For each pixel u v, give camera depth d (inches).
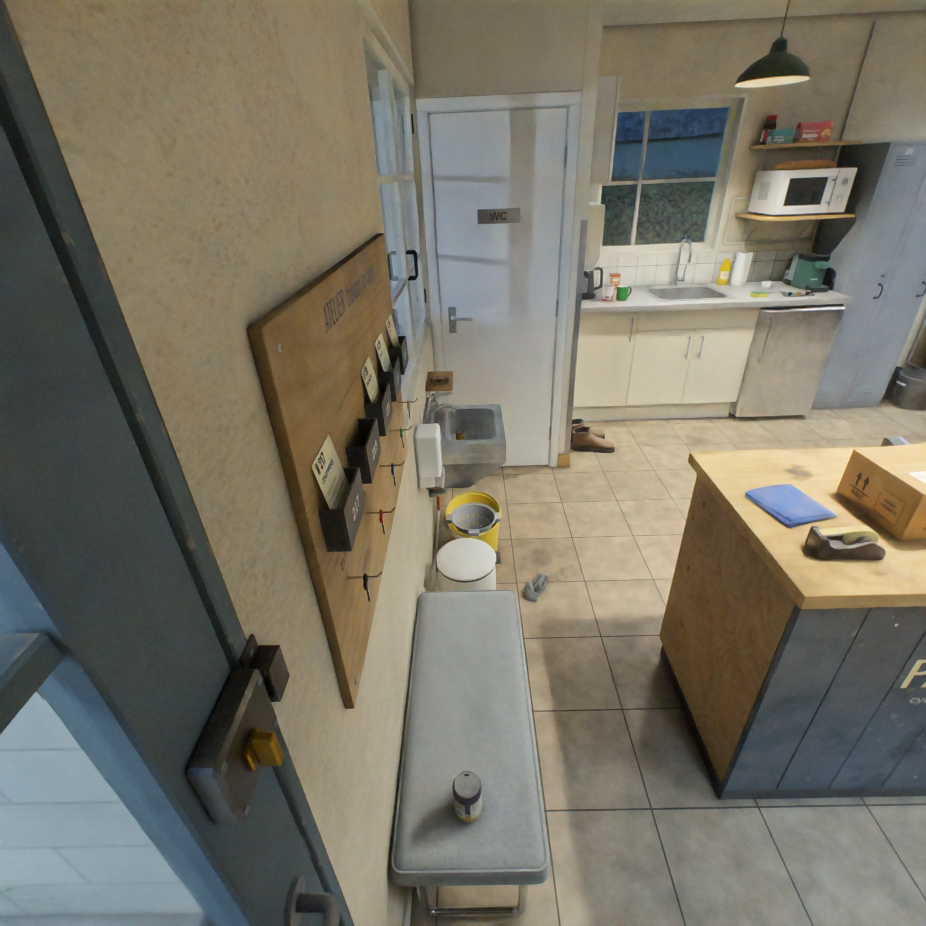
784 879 54.41
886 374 148.93
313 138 28.76
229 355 17.92
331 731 28.57
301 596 24.42
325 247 30.49
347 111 37.45
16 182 9.81
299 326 23.55
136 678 12.77
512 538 106.33
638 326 136.39
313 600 26.18
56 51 10.69
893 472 48.20
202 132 16.55
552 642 82.69
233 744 15.51
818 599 42.38
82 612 11.10
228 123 18.41
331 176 32.37
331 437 28.27
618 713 71.57
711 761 62.32
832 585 43.20
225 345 17.65
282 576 22.13
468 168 97.42
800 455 62.15
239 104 19.37
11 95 9.60
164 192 14.36
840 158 135.71
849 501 53.40
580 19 85.68
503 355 116.44
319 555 25.44
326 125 31.58
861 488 51.73
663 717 70.80
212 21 17.46
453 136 94.77
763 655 50.13
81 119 11.32
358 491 28.71
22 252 9.89
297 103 26.17
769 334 135.84
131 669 12.60
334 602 27.82
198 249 16.08
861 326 141.71
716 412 152.17
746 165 137.20
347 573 30.79
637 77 127.47
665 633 76.37
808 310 132.58
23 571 9.78
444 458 83.40
